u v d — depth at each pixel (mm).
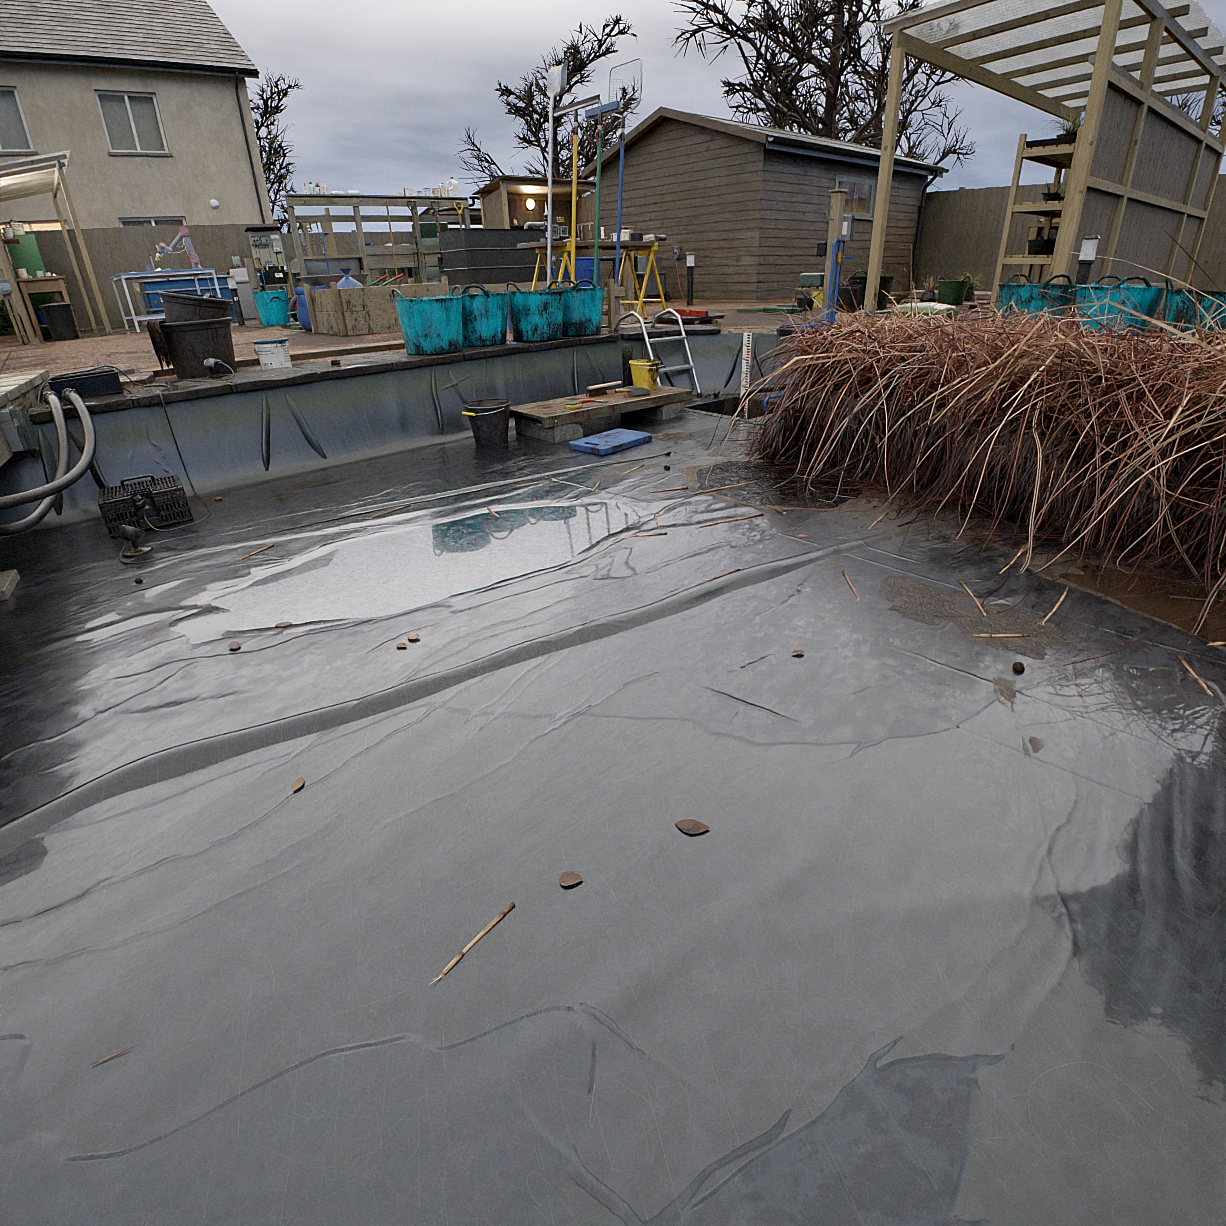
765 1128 758
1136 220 5868
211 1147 747
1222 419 2039
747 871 1102
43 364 5515
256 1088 809
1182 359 2195
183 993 925
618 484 3097
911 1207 679
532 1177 721
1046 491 2407
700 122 9409
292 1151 745
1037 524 2235
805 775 1307
